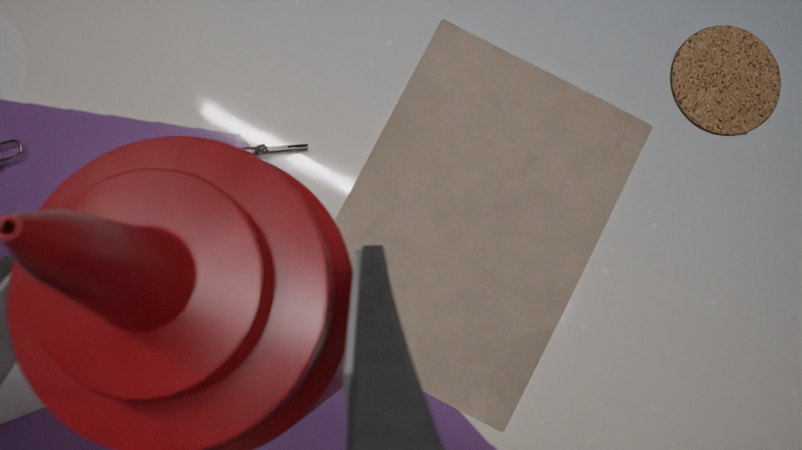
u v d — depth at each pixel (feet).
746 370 1.723
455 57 1.784
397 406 0.232
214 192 0.279
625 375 1.717
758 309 1.738
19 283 0.297
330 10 1.792
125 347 0.263
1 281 0.320
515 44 1.792
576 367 1.717
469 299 1.726
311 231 0.307
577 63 1.790
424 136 1.763
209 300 0.268
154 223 0.275
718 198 1.763
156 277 0.235
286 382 0.291
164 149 0.314
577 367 1.717
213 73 1.772
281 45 1.782
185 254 0.266
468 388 1.707
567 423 1.704
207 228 0.275
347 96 1.772
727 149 1.775
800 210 1.764
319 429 1.693
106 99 1.761
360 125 1.765
